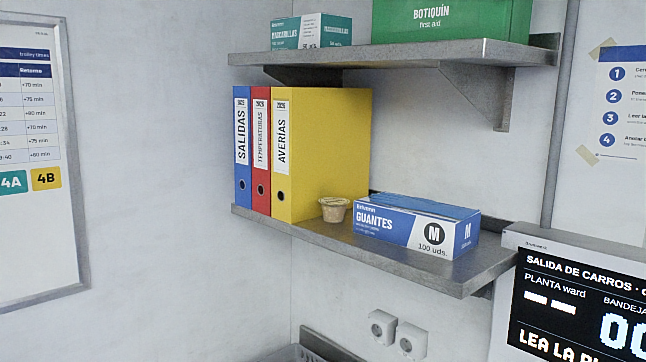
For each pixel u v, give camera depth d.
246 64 1.110
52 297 1.053
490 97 0.931
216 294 1.396
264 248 1.503
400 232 0.927
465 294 0.770
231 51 1.295
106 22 1.050
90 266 1.114
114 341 1.189
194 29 1.205
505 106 0.980
